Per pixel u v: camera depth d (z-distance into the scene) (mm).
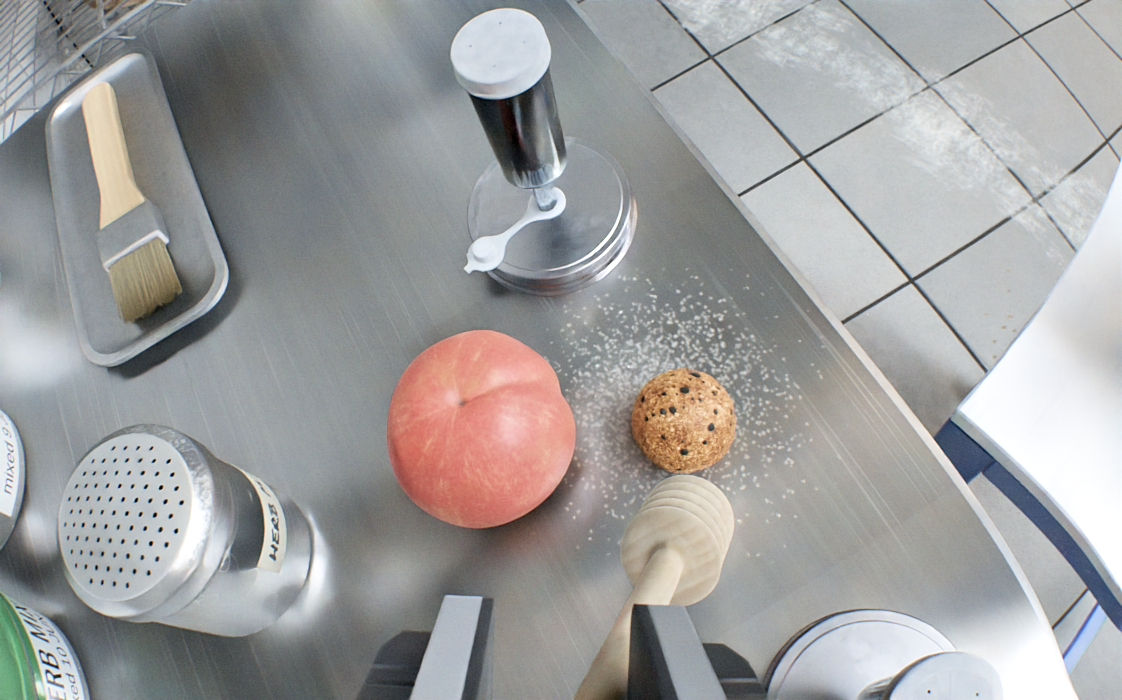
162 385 442
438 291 433
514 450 315
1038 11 1506
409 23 519
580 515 370
